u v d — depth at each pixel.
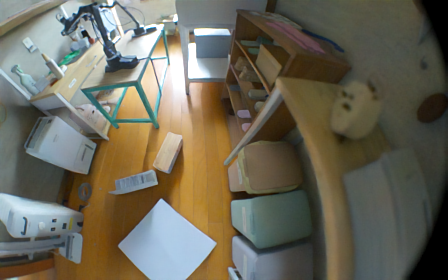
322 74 0.286
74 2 0.867
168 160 0.896
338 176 0.130
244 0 0.544
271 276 0.259
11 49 0.441
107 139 1.166
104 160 1.075
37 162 0.720
